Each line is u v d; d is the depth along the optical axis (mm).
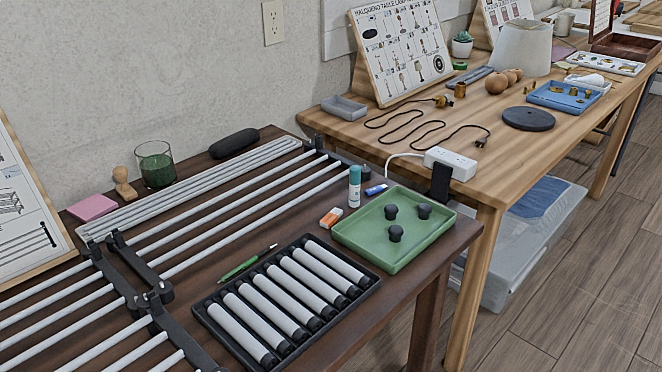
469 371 1485
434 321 1070
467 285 1261
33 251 822
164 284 771
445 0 1782
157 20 1007
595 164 2579
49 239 839
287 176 1063
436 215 965
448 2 1804
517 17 2013
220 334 712
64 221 960
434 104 1464
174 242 902
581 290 1779
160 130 1117
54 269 840
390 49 1466
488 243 1151
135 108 1049
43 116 915
